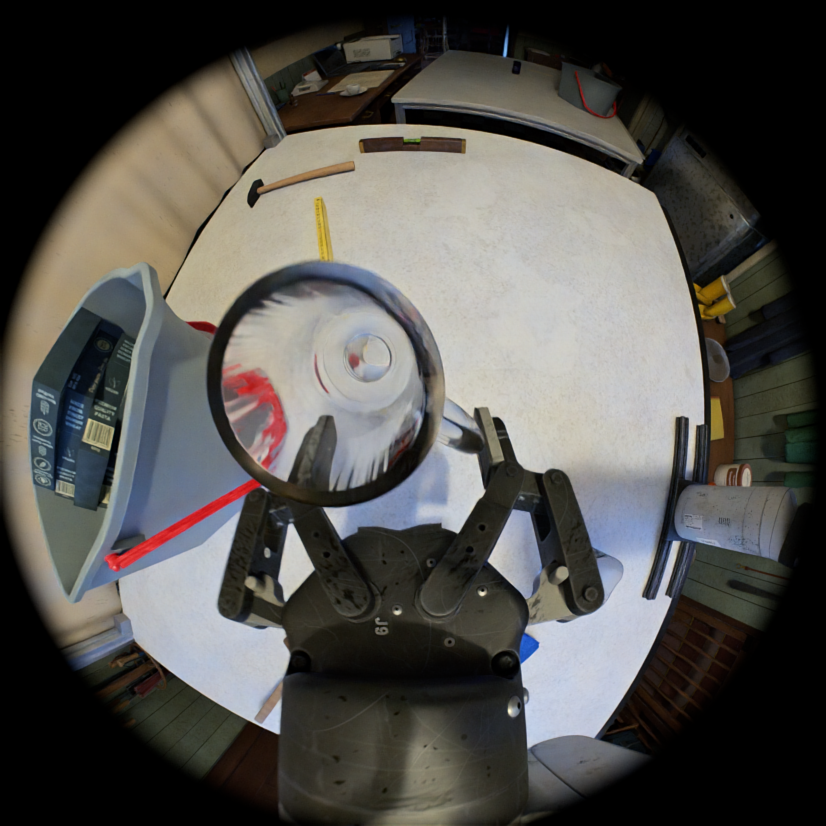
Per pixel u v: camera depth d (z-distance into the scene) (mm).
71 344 142
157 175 283
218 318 432
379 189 447
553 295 394
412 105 812
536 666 321
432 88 773
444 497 368
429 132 475
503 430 133
